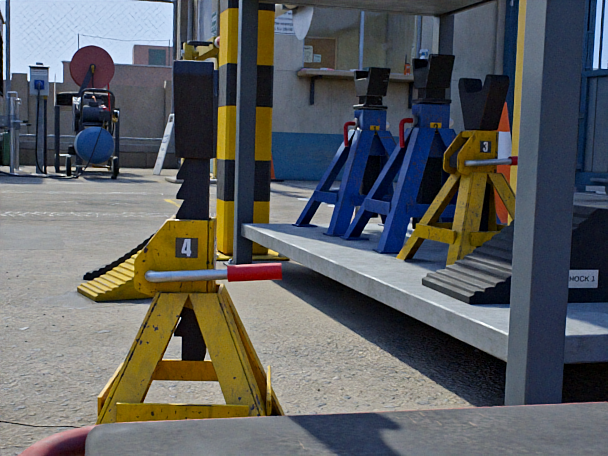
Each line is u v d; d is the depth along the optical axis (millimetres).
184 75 744
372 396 1006
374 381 1072
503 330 882
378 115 1918
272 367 1126
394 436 550
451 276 1126
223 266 2075
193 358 801
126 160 10901
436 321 1026
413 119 1646
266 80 2202
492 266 1099
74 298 1584
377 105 1914
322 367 1134
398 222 1553
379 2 2002
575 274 1059
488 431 566
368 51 11425
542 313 811
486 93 1338
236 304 1574
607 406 632
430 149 1637
